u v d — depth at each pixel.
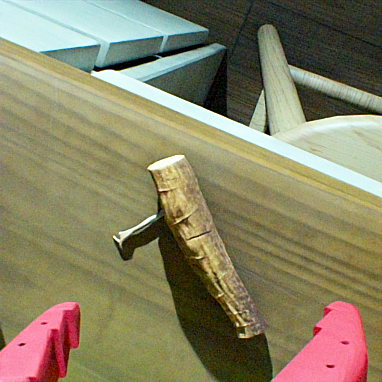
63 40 0.358
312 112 0.954
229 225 0.217
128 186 0.218
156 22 0.669
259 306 0.222
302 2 0.921
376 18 0.912
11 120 0.219
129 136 0.214
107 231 0.223
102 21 0.504
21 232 0.228
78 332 0.179
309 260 0.215
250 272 0.219
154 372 0.233
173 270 0.223
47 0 0.495
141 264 0.224
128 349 0.232
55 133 0.218
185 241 0.207
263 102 0.771
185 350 0.229
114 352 0.234
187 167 0.206
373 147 0.510
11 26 0.338
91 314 0.231
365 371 0.150
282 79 0.711
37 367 0.149
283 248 0.216
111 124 0.214
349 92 0.781
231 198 0.214
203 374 0.231
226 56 0.953
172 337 0.229
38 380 0.147
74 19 0.454
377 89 0.934
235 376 0.229
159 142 0.213
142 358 0.233
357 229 0.211
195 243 0.206
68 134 0.217
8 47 0.225
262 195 0.213
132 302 0.228
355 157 0.515
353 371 0.143
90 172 0.219
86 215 0.223
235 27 0.942
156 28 0.612
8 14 0.369
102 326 0.232
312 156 0.322
